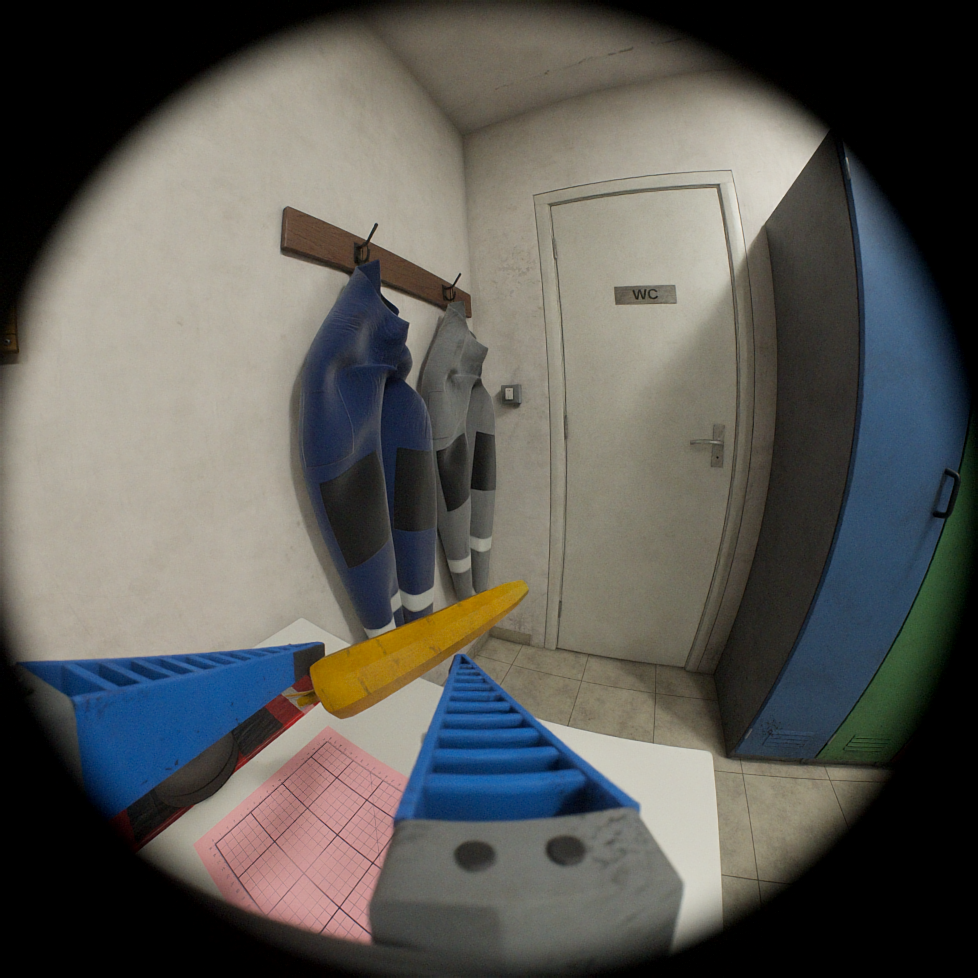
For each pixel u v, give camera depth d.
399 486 0.722
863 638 0.425
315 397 0.496
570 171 0.819
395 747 0.314
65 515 0.214
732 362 0.807
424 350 0.919
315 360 0.488
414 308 0.849
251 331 0.441
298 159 0.408
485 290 1.111
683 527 1.020
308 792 0.235
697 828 0.174
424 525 0.788
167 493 0.346
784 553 0.674
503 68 0.583
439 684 1.121
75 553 0.224
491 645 1.465
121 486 0.282
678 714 0.904
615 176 0.761
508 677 1.245
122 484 0.283
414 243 0.798
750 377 0.779
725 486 0.916
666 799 0.213
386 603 0.677
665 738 0.821
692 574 1.037
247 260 0.397
